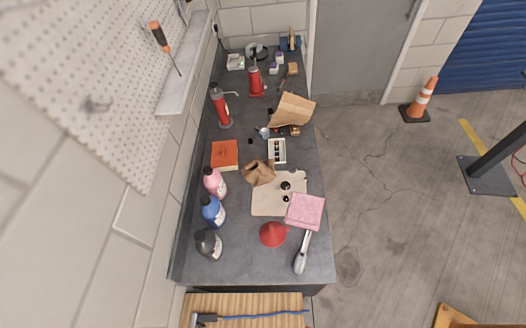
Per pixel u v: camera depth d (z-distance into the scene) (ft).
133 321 2.195
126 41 2.178
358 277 5.484
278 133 4.364
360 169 7.144
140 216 2.382
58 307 1.493
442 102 8.423
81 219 1.689
